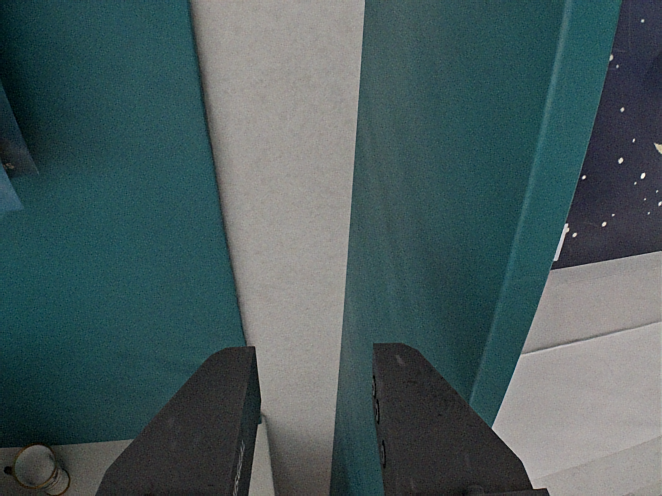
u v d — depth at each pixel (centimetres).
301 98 32.5
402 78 23.5
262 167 35.9
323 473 86.1
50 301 39.1
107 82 27.2
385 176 28.7
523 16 12.6
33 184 30.9
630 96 25.3
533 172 13.5
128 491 11.2
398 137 25.3
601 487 52.1
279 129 33.9
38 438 56.3
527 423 45.3
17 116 27.2
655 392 48.9
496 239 16.2
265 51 29.6
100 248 36.1
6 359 43.7
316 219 40.6
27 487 48.3
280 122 33.5
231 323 45.8
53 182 31.2
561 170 13.6
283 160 35.8
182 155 31.9
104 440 59.0
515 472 11.7
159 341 45.8
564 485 52.9
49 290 38.2
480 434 13.0
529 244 15.1
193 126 30.6
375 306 35.2
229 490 11.5
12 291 37.4
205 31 27.9
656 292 29.5
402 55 23.0
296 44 29.7
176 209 35.0
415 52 21.3
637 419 51.7
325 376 59.6
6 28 23.4
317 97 32.7
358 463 51.6
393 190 27.4
